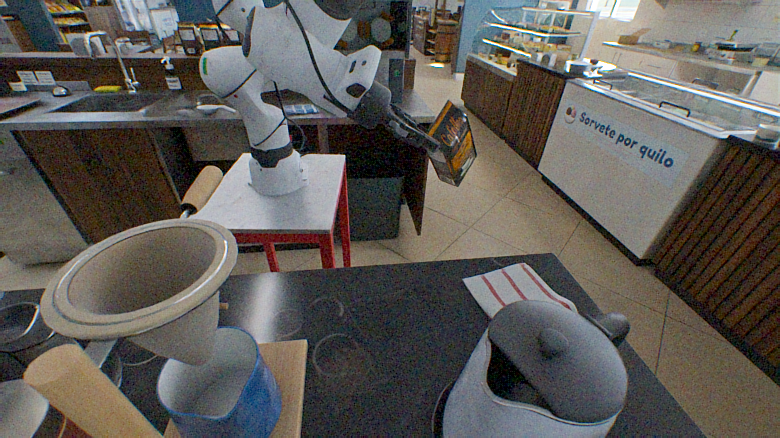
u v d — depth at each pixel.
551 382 0.260
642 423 0.441
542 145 2.966
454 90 5.798
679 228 1.775
